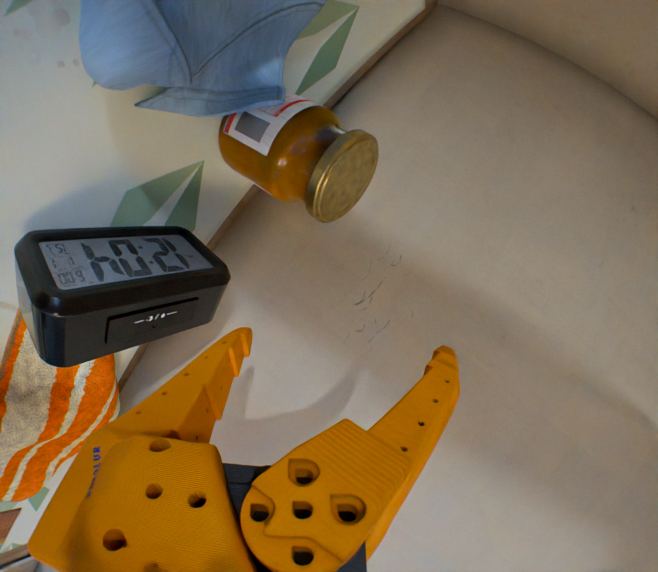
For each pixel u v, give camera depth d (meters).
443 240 0.252
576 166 0.232
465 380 0.229
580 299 0.215
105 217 0.173
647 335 0.192
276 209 0.294
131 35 0.086
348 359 0.254
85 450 0.052
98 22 0.077
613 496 0.173
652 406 0.179
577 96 0.240
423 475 0.222
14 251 0.116
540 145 0.244
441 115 0.272
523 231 0.237
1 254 0.121
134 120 0.149
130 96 0.137
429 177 0.264
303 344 0.265
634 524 0.158
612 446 0.184
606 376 0.198
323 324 0.264
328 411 0.250
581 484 0.185
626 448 0.179
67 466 0.268
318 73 0.240
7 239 0.121
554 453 0.198
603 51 0.204
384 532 0.063
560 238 0.227
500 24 0.271
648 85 0.191
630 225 0.210
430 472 0.221
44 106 0.101
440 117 0.272
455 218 0.253
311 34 0.202
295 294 0.275
